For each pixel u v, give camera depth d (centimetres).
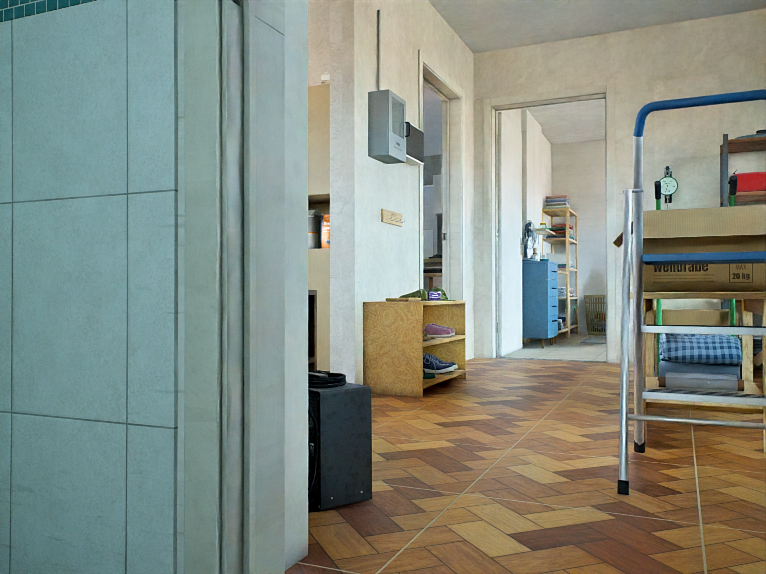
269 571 106.0
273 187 107.5
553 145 923.2
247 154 99.8
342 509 171.3
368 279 376.6
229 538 96.6
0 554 113.8
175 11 100.1
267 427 105.6
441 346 433.8
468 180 557.7
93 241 106.0
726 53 495.3
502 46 556.0
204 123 96.9
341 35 365.0
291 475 135.7
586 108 743.7
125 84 103.5
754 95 189.9
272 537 106.8
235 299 98.1
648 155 516.0
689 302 503.7
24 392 111.9
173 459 99.2
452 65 519.3
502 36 534.5
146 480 101.3
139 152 102.3
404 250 426.5
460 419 292.4
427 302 363.1
